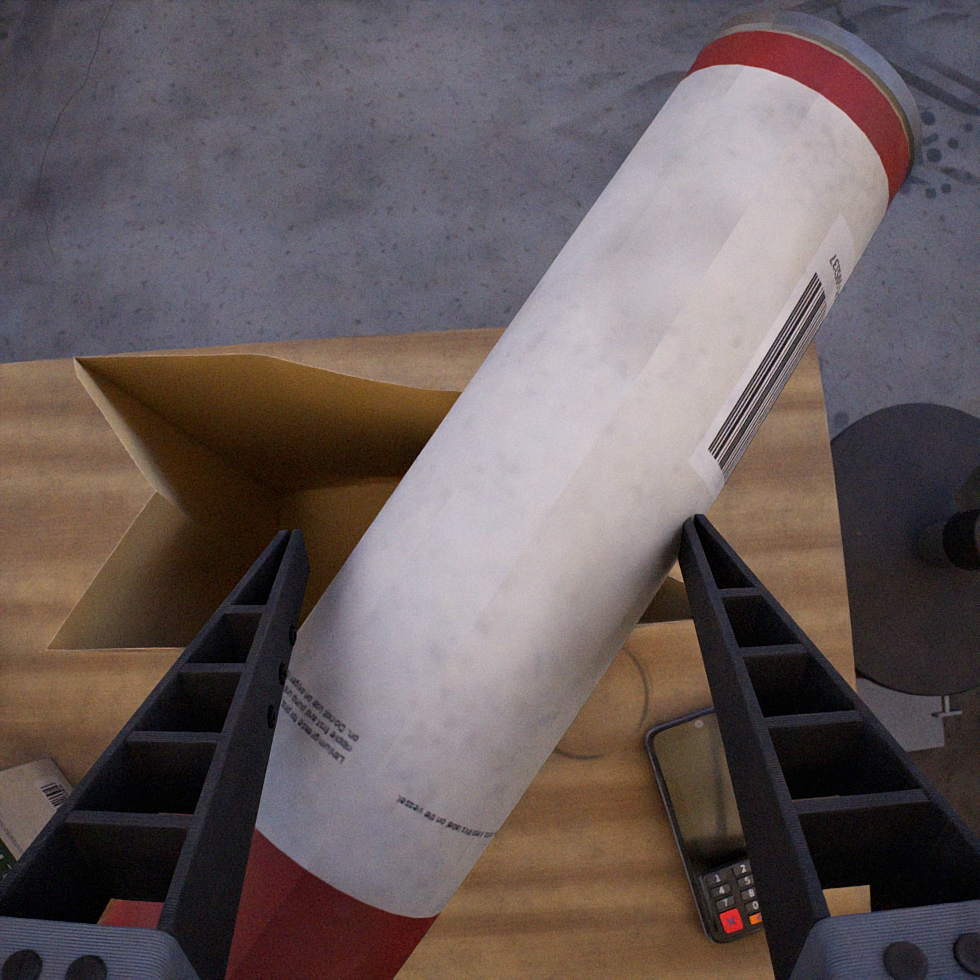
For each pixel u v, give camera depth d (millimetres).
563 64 1707
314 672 140
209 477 440
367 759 132
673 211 147
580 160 1668
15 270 1617
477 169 1662
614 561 141
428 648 135
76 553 612
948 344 1614
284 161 1661
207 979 92
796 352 156
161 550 309
